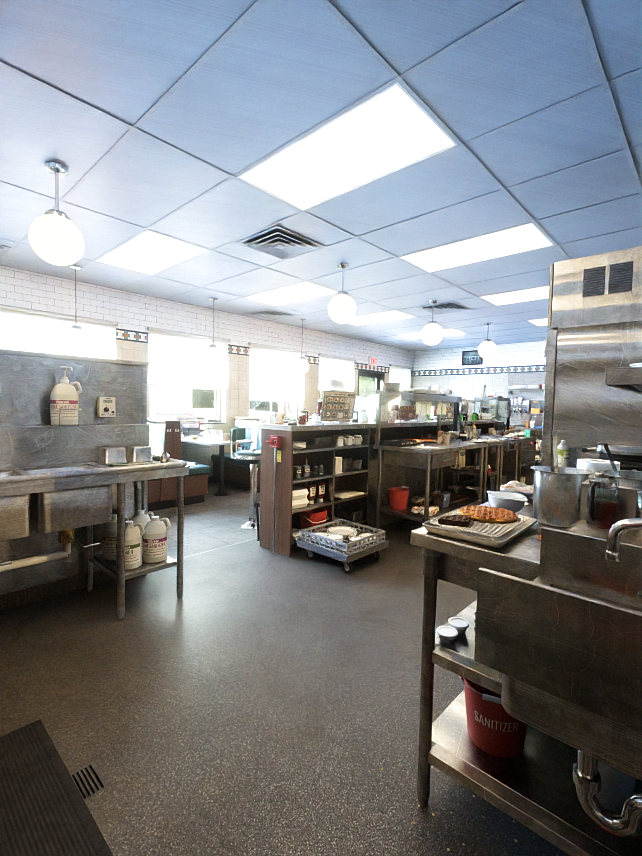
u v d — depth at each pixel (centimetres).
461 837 124.4
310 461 405.3
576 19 158.0
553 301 228.8
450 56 175.8
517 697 74.0
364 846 121.3
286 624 242.9
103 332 542.2
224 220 338.2
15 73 190.2
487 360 970.2
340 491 428.6
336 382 878.0
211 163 258.1
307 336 812.9
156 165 261.6
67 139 237.5
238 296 578.0
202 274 481.7
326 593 284.1
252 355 716.8
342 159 251.2
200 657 209.6
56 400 253.2
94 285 533.8
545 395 233.0
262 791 137.8
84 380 278.0
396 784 141.4
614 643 61.2
